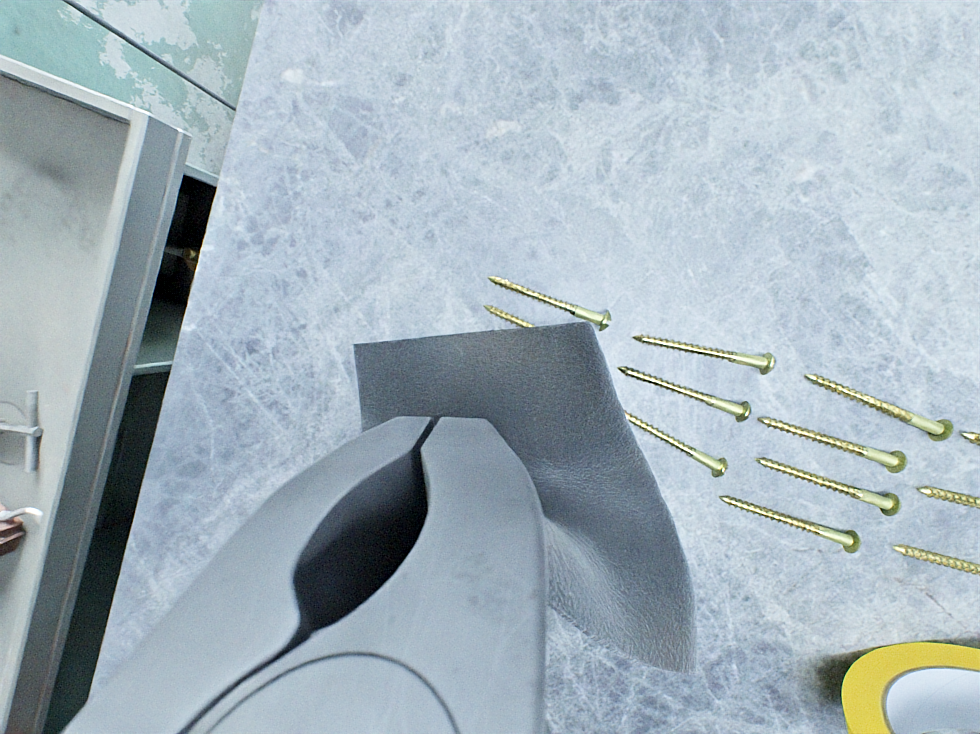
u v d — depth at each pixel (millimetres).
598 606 197
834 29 205
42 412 367
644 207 226
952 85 201
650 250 228
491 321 243
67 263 347
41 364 362
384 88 236
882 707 205
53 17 647
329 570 90
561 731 267
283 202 252
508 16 224
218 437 276
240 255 259
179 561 291
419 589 71
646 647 201
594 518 243
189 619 67
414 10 230
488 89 229
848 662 239
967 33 198
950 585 227
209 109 939
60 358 358
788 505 233
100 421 351
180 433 279
